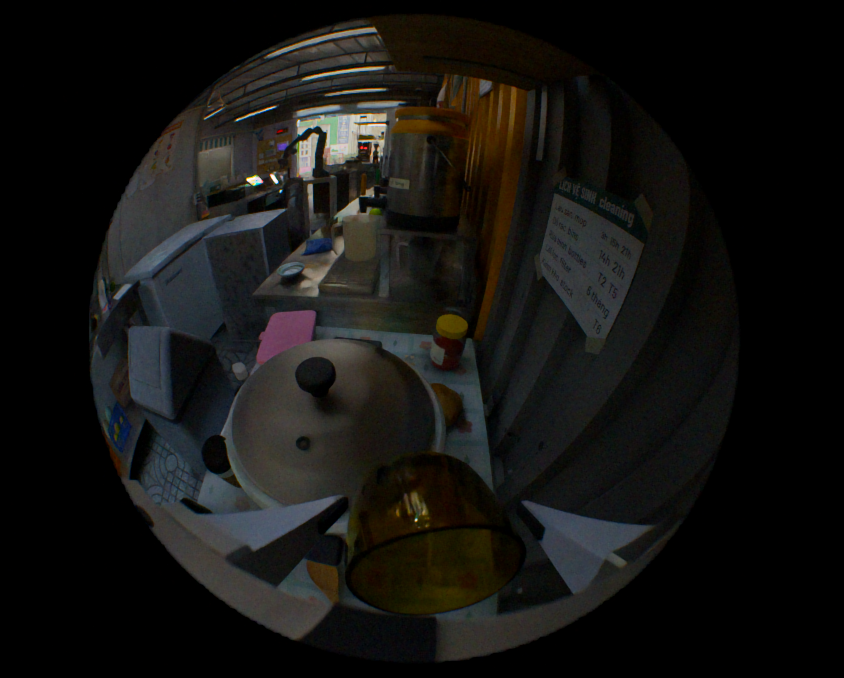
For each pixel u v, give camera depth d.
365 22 0.697
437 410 0.305
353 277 0.804
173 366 0.585
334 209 2.943
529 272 0.411
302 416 0.238
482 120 0.688
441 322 0.560
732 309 0.053
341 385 0.272
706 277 0.088
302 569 0.255
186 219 1.629
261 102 3.358
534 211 0.426
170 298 1.161
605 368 0.209
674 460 0.094
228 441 0.236
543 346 0.351
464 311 0.732
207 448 0.288
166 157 0.913
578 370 0.288
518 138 0.436
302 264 0.827
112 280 0.765
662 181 0.101
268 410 0.240
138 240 1.028
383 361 0.318
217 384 0.855
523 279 0.437
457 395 0.494
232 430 0.236
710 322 0.088
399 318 0.780
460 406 0.485
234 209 1.879
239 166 4.810
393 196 0.605
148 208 1.017
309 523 0.068
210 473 0.342
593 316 0.235
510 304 0.560
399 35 0.130
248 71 1.138
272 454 0.210
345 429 0.235
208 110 2.011
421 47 0.174
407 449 0.243
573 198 0.253
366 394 0.268
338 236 1.113
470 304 0.718
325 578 0.248
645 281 0.153
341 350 0.321
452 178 0.558
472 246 0.634
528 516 0.082
